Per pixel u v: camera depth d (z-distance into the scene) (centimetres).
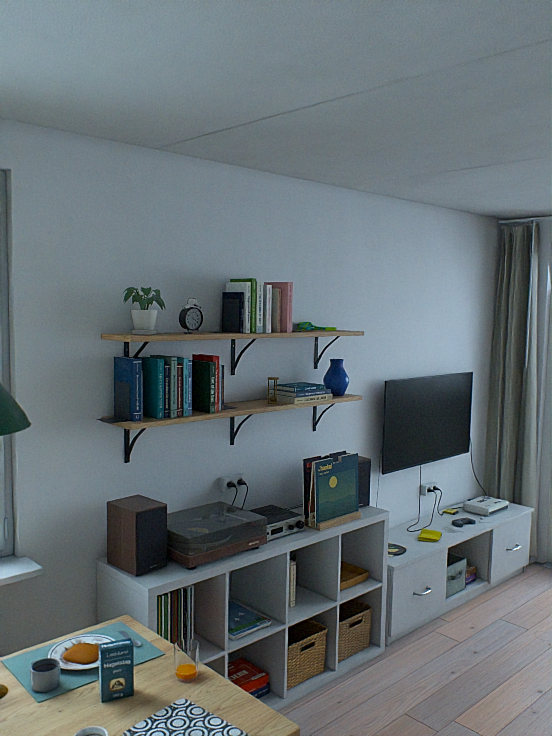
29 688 188.1
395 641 371.1
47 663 192.8
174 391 276.7
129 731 170.0
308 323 347.5
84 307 267.8
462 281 456.6
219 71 187.3
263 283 332.4
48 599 267.7
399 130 246.3
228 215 313.8
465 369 468.7
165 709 179.5
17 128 243.9
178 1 144.3
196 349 307.5
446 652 360.3
